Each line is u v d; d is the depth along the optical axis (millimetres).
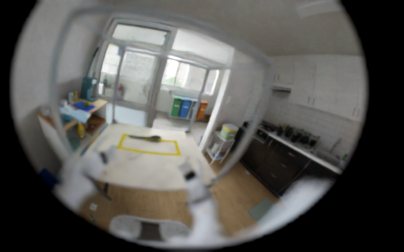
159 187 302
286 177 426
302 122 864
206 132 1575
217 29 241
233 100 1507
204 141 1539
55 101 140
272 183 530
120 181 251
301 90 860
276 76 1348
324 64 472
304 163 340
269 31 844
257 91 1626
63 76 454
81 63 696
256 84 1591
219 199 547
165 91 3098
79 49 587
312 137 581
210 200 189
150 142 702
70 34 372
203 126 2877
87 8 118
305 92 790
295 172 367
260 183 709
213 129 1503
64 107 425
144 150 583
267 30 845
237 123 1627
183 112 2997
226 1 646
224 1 655
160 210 334
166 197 539
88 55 781
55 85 136
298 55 923
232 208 367
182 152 676
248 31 1054
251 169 992
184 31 1221
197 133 2359
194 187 268
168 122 2639
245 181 826
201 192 228
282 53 1172
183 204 468
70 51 465
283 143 766
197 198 203
